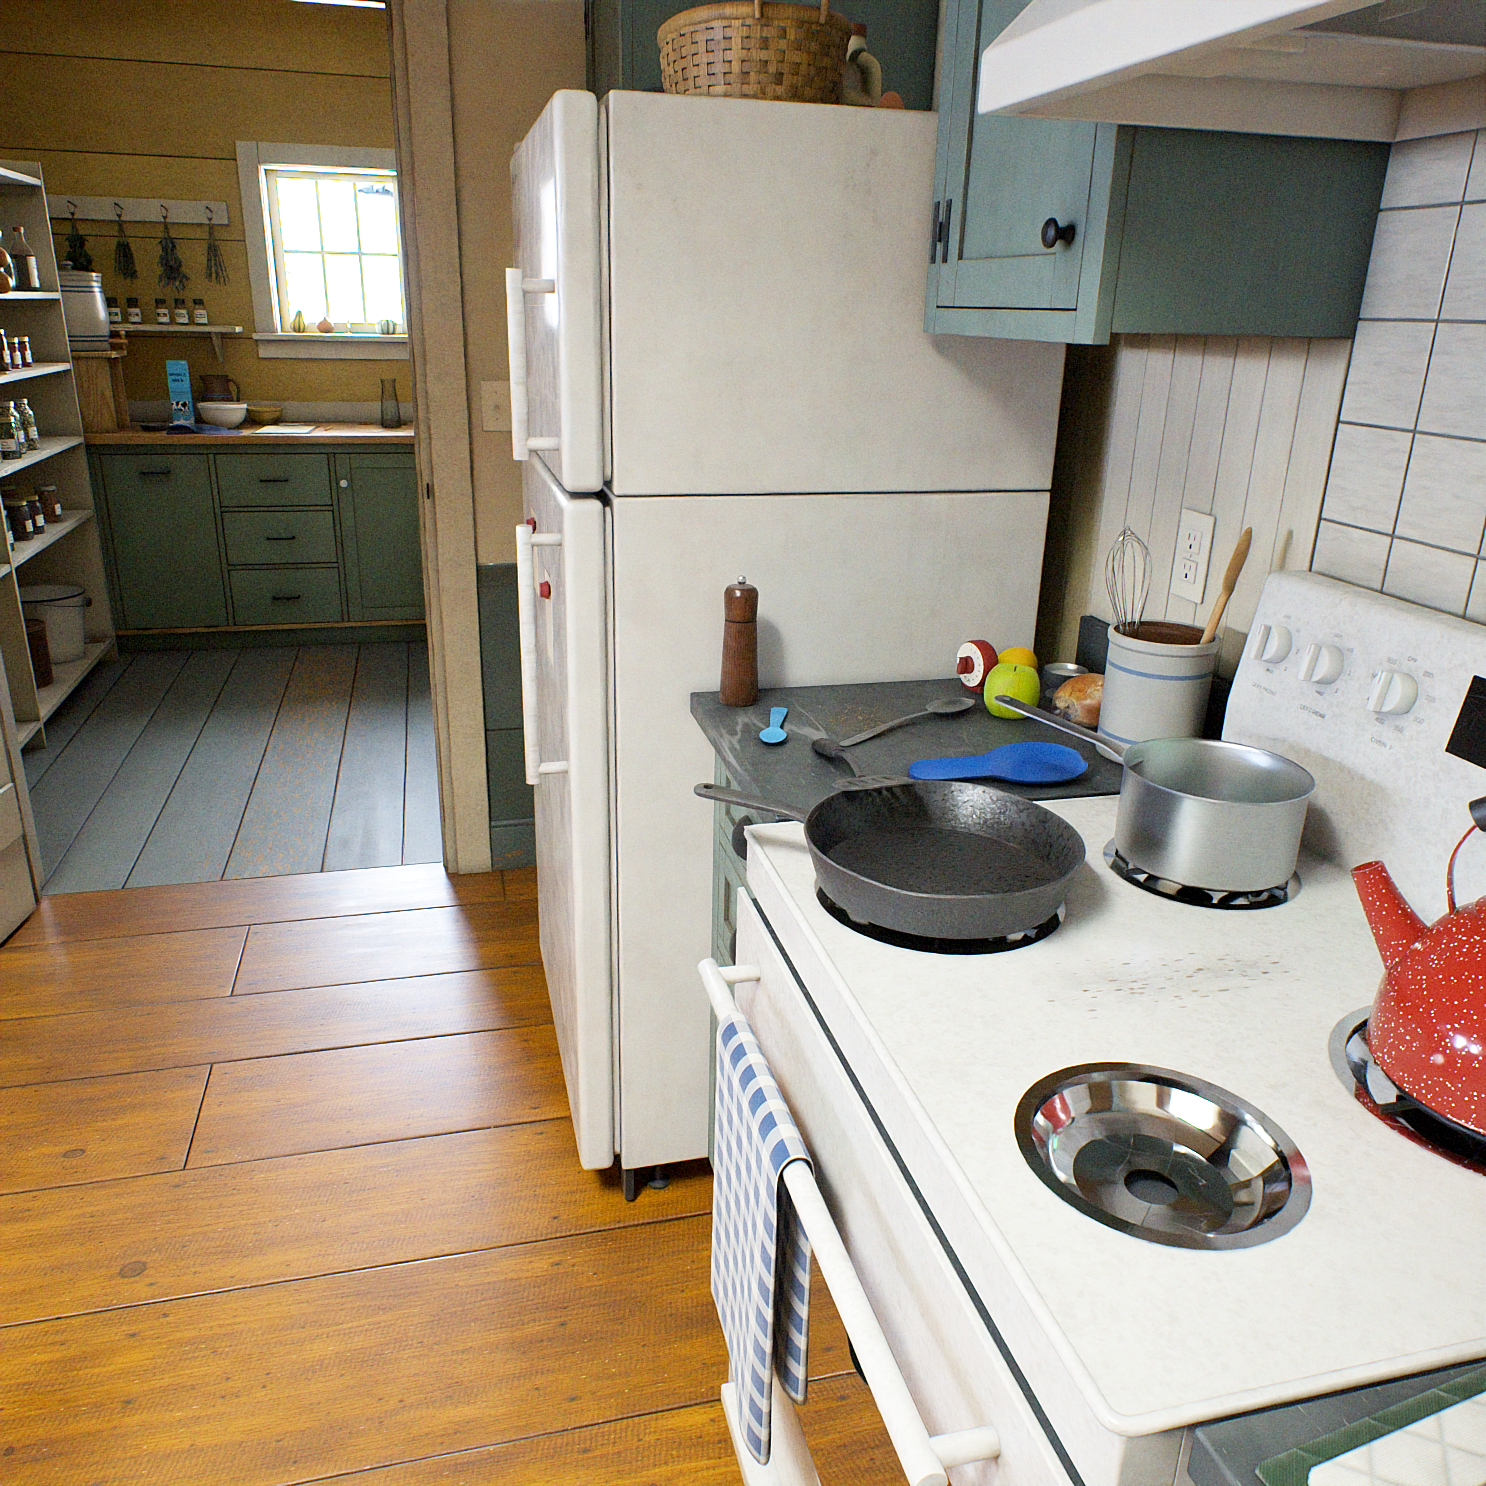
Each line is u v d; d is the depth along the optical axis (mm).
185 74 4803
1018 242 1364
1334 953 1066
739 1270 1108
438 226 2639
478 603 2956
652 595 1674
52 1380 1673
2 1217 1964
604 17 2343
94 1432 1599
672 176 1499
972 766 1444
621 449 1596
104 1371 1689
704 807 1805
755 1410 1053
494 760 3102
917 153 1563
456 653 2966
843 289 1598
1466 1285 702
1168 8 820
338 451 4922
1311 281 1252
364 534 5056
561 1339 1760
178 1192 2028
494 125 2617
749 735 1560
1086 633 1829
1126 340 1702
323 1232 1950
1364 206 1238
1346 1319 676
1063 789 1409
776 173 1528
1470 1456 584
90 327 4615
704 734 1765
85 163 4819
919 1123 833
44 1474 1541
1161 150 1166
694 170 1503
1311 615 1280
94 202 4852
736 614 1627
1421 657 1139
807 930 1080
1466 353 1149
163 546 4878
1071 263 1243
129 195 4892
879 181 1563
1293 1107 856
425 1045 2445
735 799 1192
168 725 4202
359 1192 2039
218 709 4377
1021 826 1214
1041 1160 794
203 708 4382
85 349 4633
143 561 4878
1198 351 1545
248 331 5165
